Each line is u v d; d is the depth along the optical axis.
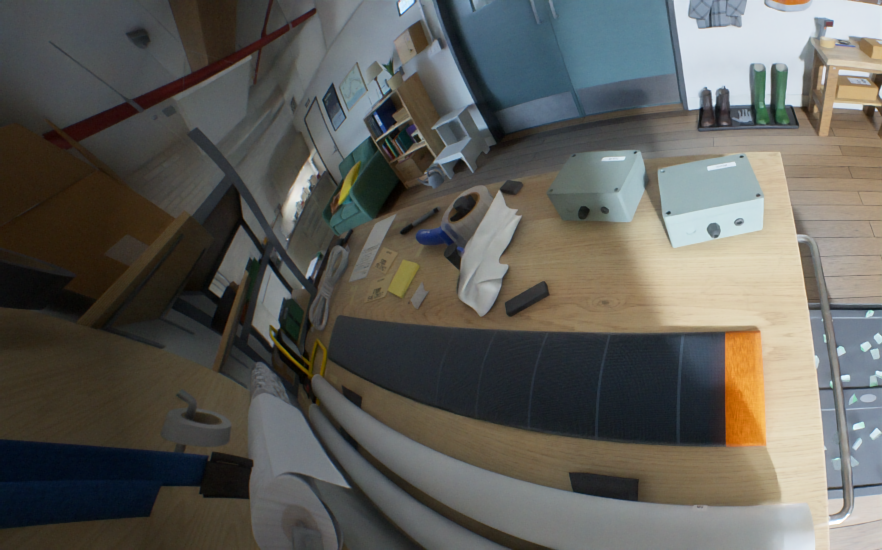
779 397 0.319
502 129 2.348
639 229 0.453
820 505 0.257
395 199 2.197
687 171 0.426
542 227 0.472
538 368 0.331
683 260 0.419
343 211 1.635
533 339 0.357
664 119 2.236
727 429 0.296
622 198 0.425
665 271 0.411
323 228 1.925
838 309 0.867
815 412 0.308
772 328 0.362
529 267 0.429
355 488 0.204
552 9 1.513
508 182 0.535
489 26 1.514
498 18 1.484
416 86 1.554
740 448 0.293
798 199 1.693
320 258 1.267
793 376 0.330
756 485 0.272
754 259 0.414
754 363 0.330
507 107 2.170
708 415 0.303
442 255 0.460
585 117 2.391
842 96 1.917
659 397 0.312
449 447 0.282
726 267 0.410
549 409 0.307
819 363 0.779
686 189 0.406
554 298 0.397
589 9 1.613
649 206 0.478
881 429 0.676
